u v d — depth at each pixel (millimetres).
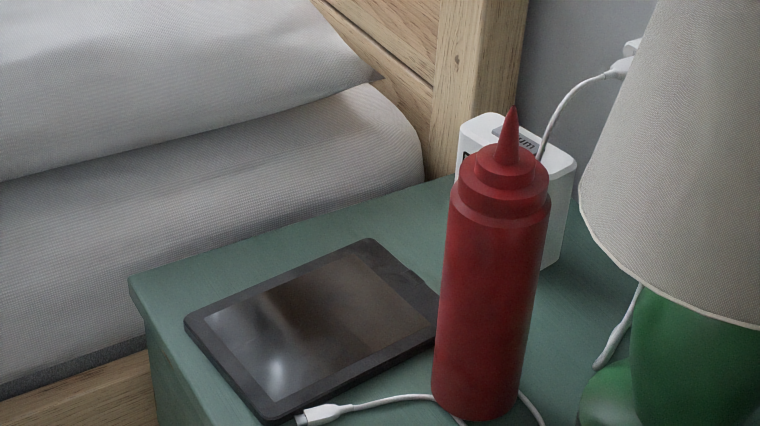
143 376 791
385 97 929
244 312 679
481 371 587
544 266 734
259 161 821
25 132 713
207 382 640
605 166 484
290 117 868
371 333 668
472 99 822
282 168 821
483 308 558
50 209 755
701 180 430
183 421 716
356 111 882
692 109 425
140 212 770
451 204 542
